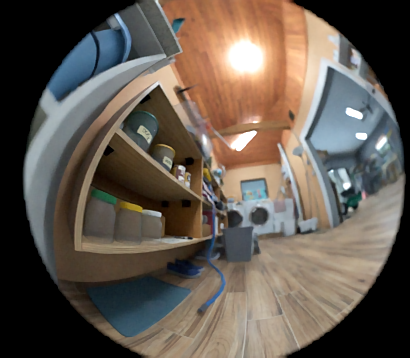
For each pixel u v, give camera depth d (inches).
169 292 13.43
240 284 18.47
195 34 26.95
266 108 95.90
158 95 16.34
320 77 25.14
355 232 14.05
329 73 17.02
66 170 6.61
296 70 42.25
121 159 11.96
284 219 100.26
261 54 43.65
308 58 22.44
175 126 24.61
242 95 80.02
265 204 101.57
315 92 37.76
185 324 5.03
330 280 5.64
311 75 31.52
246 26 20.95
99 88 2.29
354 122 47.29
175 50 6.79
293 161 104.63
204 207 41.63
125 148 10.17
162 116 21.35
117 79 3.66
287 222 79.10
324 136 90.35
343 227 28.75
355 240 10.09
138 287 11.51
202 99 77.23
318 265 13.72
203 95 74.07
